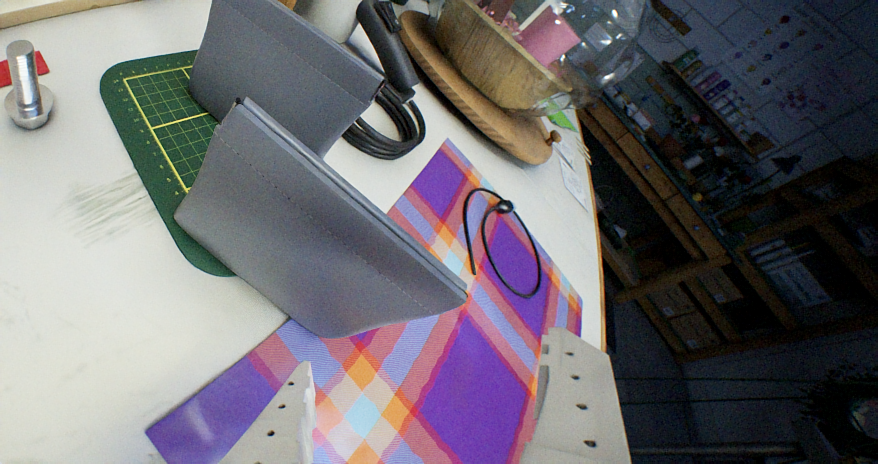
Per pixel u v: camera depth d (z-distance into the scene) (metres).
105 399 0.122
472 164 0.335
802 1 0.795
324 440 0.134
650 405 1.175
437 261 0.099
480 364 0.182
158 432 0.119
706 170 1.360
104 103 0.222
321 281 0.126
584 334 0.231
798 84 0.894
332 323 0.140
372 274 0.111
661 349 1.557
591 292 0.277
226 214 0.135
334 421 0.141
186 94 0.249
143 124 0.219
